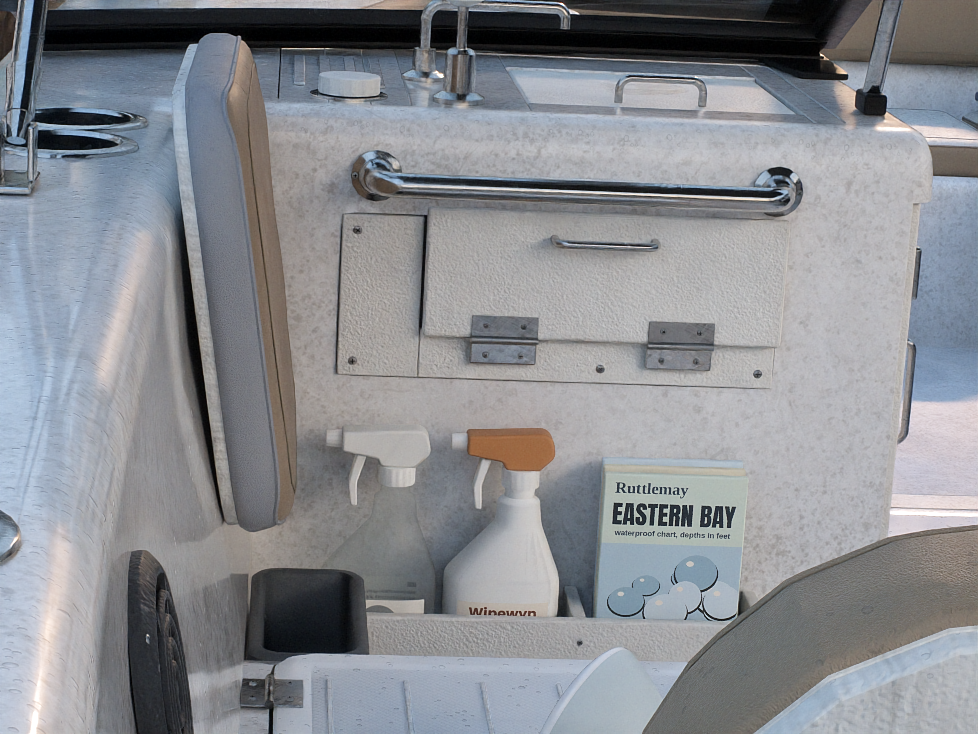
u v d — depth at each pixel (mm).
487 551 2193
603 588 2208
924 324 4176
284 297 2061
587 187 2127
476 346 2199
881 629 782
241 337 1777
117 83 2238
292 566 2252
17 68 1720
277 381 1811
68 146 1943
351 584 2061
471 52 2222
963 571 797
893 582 801
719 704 803
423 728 1704
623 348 2219
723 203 2138
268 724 1704
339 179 2164
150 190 1765
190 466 1660
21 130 1712
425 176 2118
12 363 1268
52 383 1238
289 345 2116
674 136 2186
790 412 2251
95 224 1613
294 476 1865
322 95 2219
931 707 772
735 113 2265
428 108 2190
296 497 2235
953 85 4565
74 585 999
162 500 1452
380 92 2259
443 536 2255
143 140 1945
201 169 1746
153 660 1169
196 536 1620
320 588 2083
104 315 1389
